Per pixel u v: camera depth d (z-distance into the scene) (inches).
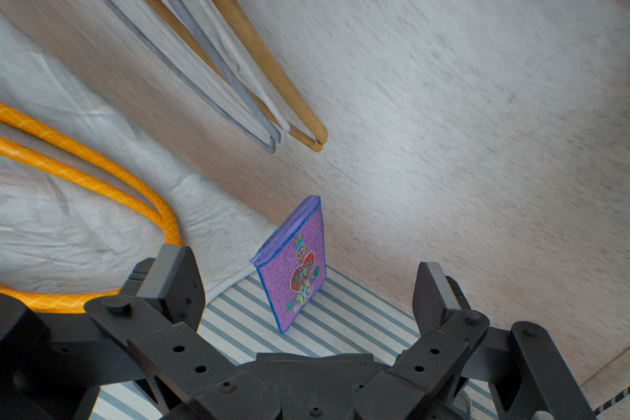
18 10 33.64
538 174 18.39
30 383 3.90
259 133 26.24
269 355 3.81
